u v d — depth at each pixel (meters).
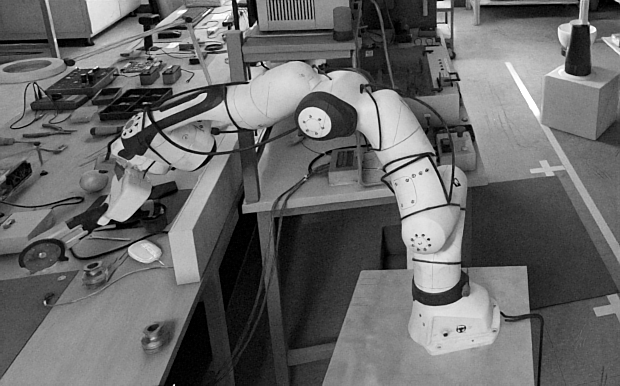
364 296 1.442
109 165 1.255
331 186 1.798
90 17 4.924
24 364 1.136
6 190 1.584
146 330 1.172
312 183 1.807
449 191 1.260
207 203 1.449
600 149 3.769
